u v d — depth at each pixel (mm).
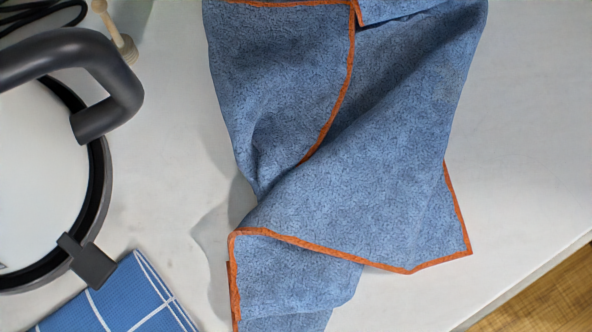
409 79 678
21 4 720
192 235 679
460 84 689
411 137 668
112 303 656
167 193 687
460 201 684
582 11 723
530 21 720
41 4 713
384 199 655
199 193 687
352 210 650
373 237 643
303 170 655
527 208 682
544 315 1546
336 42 691
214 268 673
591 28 719
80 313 656
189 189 688
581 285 1558
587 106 702
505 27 719
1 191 533
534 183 687
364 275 670
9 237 581
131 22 723
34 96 574
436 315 662
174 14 724
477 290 667
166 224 681
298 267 647
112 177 687
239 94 674
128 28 722
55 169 593
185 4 726
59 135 602
